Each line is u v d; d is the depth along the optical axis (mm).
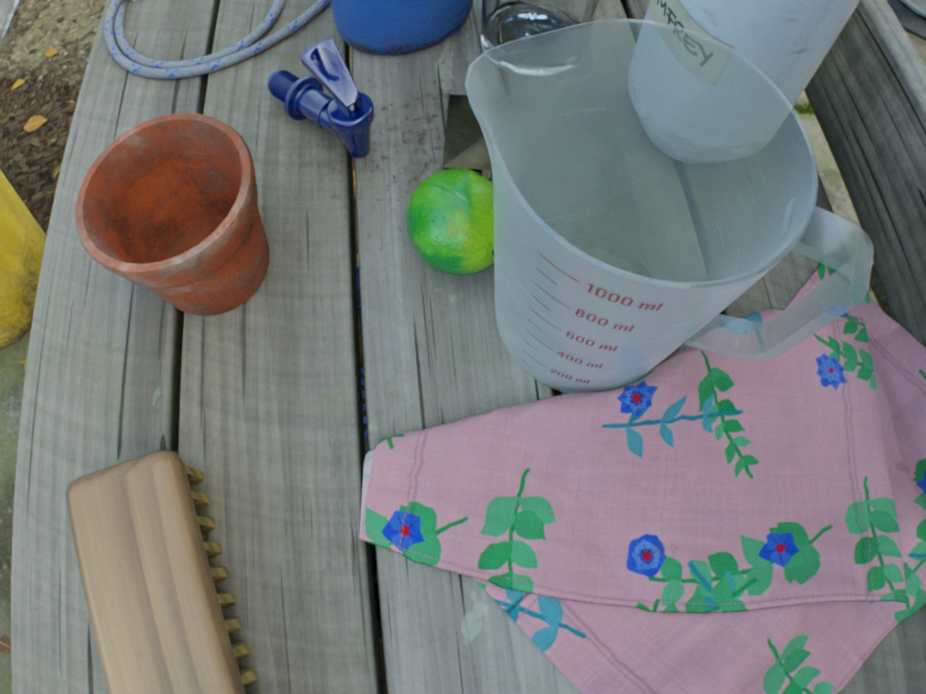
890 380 327
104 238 283
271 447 315
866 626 279
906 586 277
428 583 293
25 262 1088
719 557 292
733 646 267
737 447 311
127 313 340
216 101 393
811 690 271
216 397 324
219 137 292
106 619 241
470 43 410
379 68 402
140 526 256
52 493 304
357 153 369
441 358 332
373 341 335
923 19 1513
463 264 315
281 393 325
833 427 316
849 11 257
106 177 287
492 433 305
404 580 294
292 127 384
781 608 270
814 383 324
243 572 293
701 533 297
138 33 418
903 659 276
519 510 301
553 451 302
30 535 296
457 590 292
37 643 276
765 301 346
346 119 339
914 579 276
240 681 244
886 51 309
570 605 288
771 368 325
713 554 293
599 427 299
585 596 287
